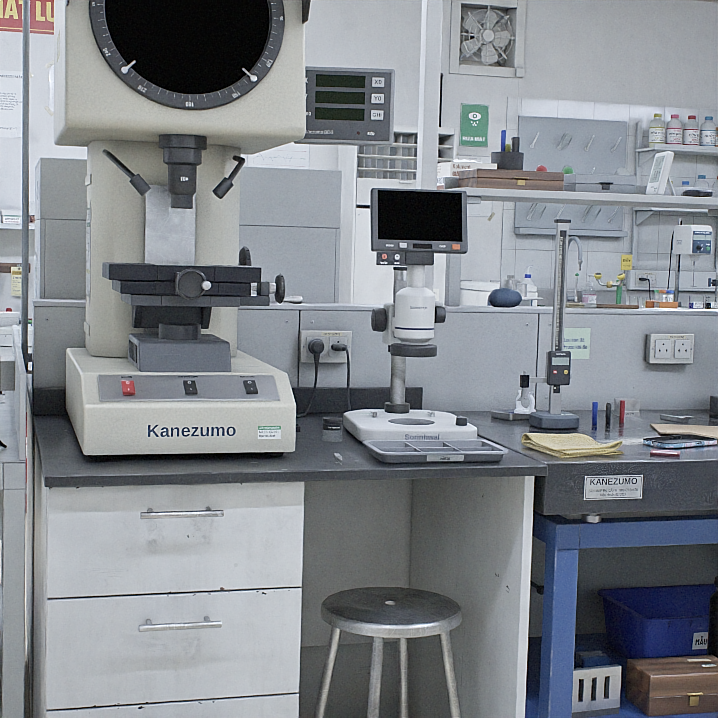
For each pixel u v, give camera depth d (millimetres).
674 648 2897
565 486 2392
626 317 3191
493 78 6402
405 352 2555
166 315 2547
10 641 2381
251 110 2361
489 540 2562
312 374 2988
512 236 6497
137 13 2310
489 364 3104
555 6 6455
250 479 2198
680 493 2459
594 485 2407
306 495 2974
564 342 3151
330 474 2236
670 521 2519
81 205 2946
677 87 6676
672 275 6711
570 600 2473
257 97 2366
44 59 5820
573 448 2466
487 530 2572
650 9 6595
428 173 3047
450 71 6316
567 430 2807
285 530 2255
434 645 2882
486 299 5918
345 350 2893
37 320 2810
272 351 2957
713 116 6736
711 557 3319
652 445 2611
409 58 6277
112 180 2557
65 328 2828
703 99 6722
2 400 3177
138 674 2208
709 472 2471
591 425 2898
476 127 6396
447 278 3101
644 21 6592
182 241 2584
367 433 2502
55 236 2937
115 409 2239
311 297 3111
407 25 6259
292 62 2388
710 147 6496
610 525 2484
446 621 2413
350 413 2713
